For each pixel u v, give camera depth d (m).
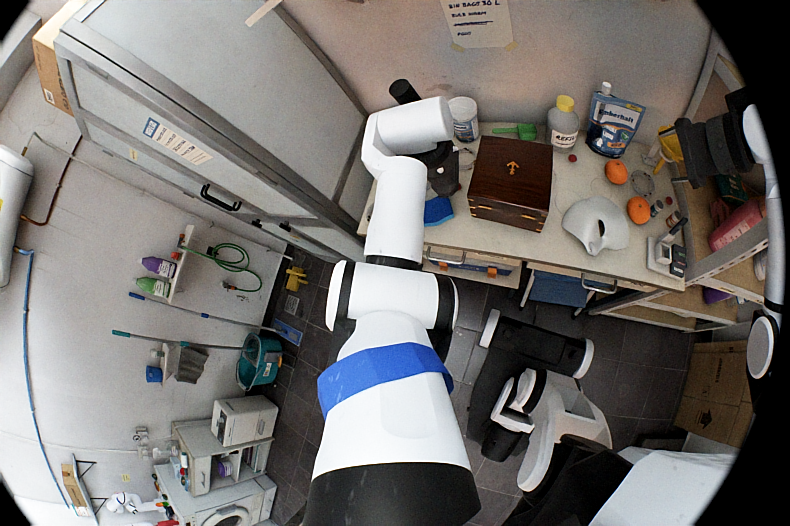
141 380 1.031
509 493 0.746
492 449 0.686
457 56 0.430
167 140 0.400
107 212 0.811
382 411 0.106
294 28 0.414
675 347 0.464
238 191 0.679
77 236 0.662
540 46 0.293
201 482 0.970
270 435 1.579
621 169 0.319
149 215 1.049
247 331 1.803
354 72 0.585
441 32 0.376
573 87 0.339
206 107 0.330
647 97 0.194
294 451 1.493
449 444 0.089
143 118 0.305
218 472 1.266
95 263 0.781
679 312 0.325
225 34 0.295
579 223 0.381
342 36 0.457
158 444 1.052
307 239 1.111
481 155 0.472
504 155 0.443
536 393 0.464
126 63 0.167
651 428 0.400
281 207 0.730
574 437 0.225
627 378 0.632
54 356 0.492
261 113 0.437
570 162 0.439
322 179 0.640
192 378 1.327
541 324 1.013
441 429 0.097
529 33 0.277
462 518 0.050
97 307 0.799
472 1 0.264
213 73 0.316
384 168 0.284
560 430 0.288
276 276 1.982
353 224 0.790
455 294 0.226
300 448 1.478
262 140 0.460
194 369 1.342
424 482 0.066
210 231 1.431
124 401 0.892
